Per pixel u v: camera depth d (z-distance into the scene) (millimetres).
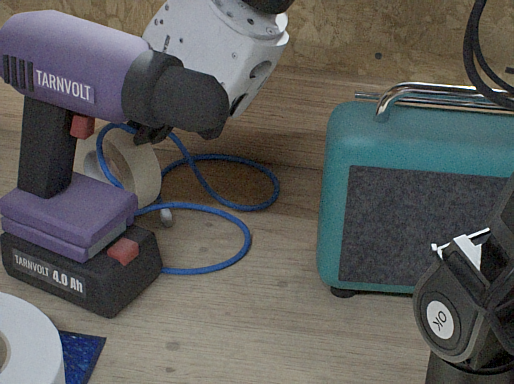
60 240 897
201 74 802
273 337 913
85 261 897
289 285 972
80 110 830
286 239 1028
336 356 900
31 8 1096
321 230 925
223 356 889
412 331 932
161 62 802
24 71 828
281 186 1101
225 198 1076
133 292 928
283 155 1126
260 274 982
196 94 790
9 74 839
